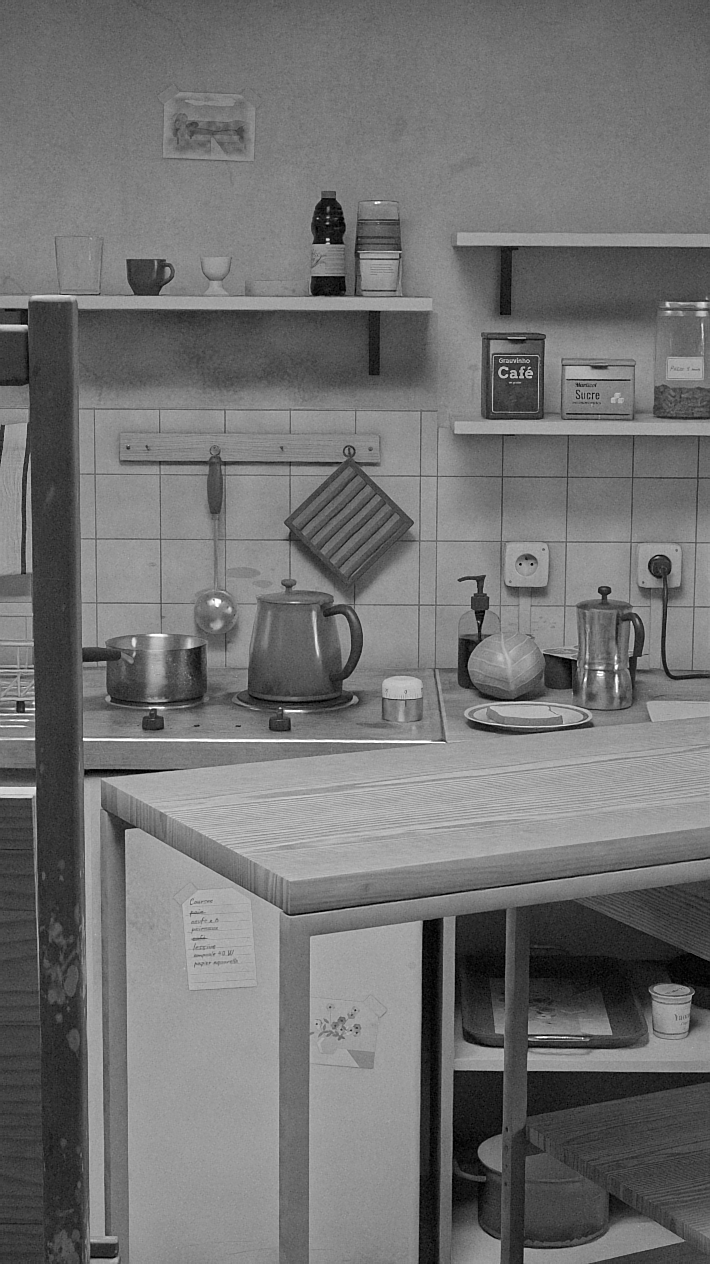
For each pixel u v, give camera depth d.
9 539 3.793
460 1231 3.611
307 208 3.768
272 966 3.368
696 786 2.632
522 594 3.857
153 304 3.571
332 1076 3.394
